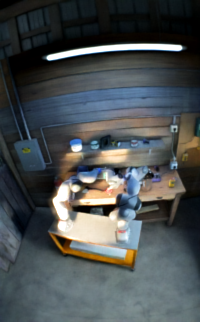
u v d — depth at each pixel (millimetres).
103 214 2693
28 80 1876
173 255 2103
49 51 1661
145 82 1846
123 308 1588
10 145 2464
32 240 2636
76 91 1964
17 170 2751
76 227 1933
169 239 2347
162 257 2120
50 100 2040
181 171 2597
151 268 2012
